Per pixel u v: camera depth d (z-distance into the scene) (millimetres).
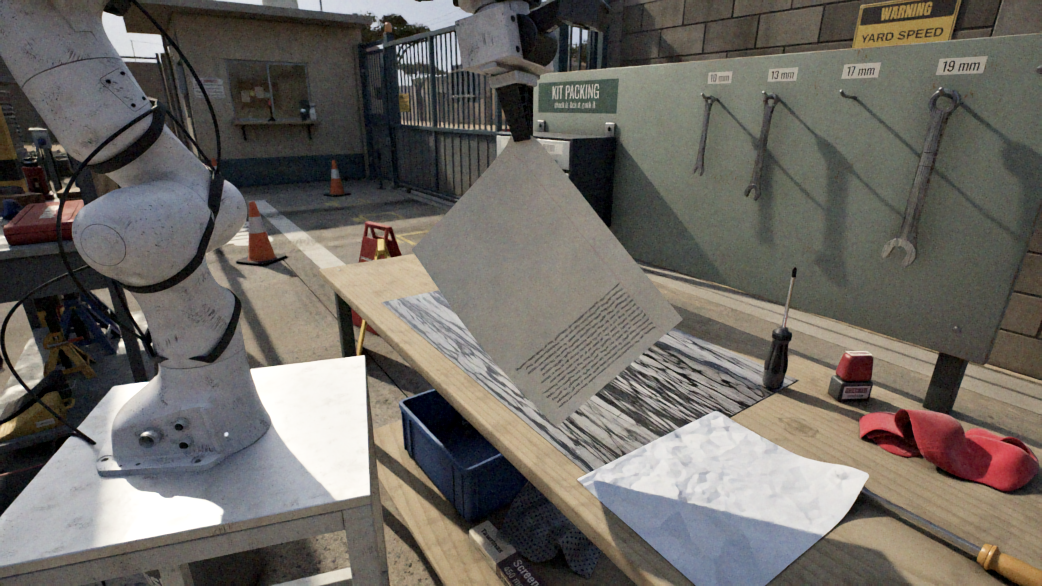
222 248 4700
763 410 777
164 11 7197
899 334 781
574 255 589
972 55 653
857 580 497
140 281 607
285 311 3258
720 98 949
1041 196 626
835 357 2688
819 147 824
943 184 702
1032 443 703
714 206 1003
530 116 563
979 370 2555
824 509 582
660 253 1138
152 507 644
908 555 525
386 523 1601
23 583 576
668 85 1037
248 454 744
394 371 2524
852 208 801
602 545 552
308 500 657
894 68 723
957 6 2452
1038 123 616
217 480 692
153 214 587
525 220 581
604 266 595
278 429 802
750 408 782
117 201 569
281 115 10950
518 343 622
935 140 677
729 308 3342
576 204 572
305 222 5777
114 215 561
